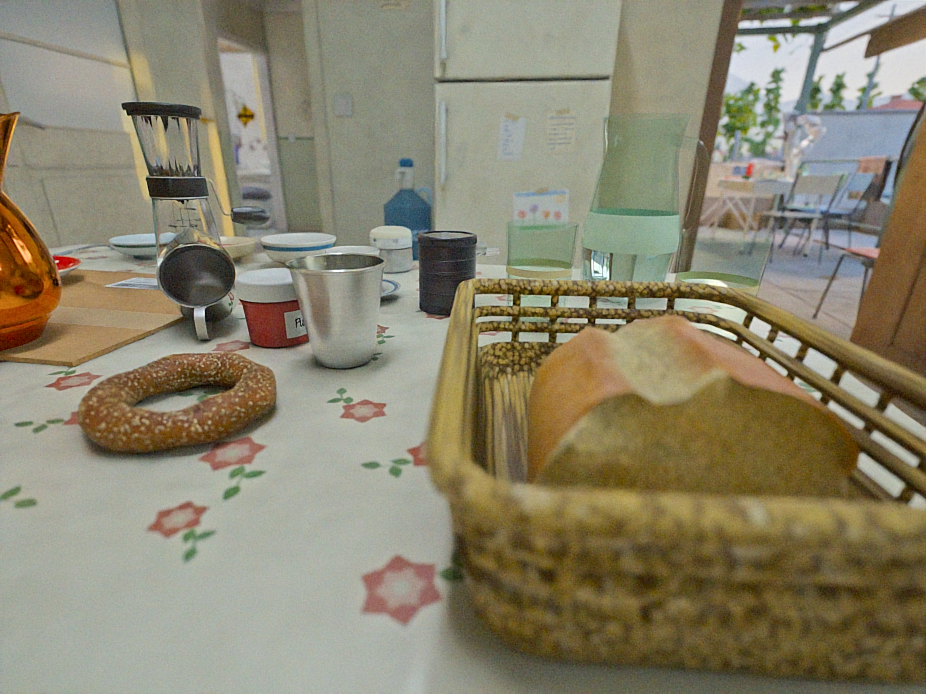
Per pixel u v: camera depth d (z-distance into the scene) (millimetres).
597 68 1592
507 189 1775
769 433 179
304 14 2284
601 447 179
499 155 1739
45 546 206
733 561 130
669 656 151
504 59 1632
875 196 5048
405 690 152
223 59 7329
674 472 188
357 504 232
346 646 165
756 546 120
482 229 1843
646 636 147
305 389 348
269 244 691
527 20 1582
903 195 2287
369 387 352
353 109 2398
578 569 134
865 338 2462
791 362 262
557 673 157
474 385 256
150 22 2683
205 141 3151
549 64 1613
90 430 263
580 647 152
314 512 227
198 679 154
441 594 185
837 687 155
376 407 324
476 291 347
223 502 233
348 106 2389
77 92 2155
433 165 2421
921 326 2052
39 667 158
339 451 274
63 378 361
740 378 168
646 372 193
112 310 505
